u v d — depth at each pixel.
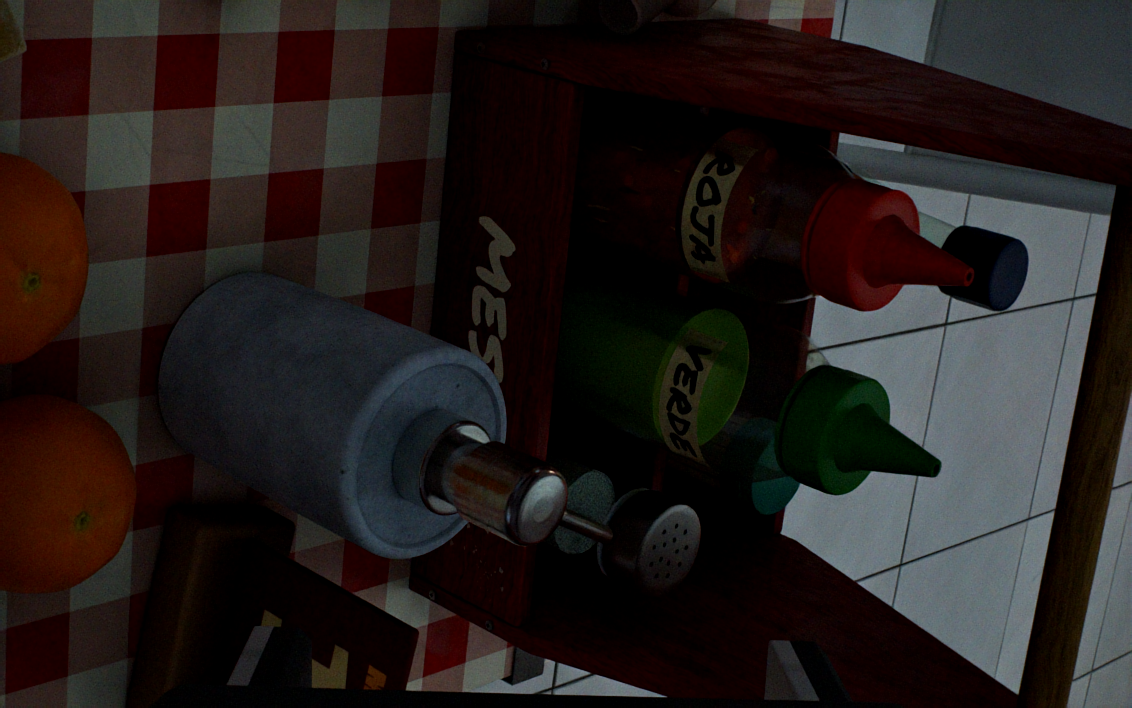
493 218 0.722
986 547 2.790
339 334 0.627
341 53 0.684
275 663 0.280
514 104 0.705
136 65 0.623
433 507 0.612
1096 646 3.189
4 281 0.549
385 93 0.705
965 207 2.476
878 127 0.636
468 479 0.595
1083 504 0.654
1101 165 0.607
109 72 0.617
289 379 0.621
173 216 0.651
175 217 0.652
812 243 0.650
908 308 2.445
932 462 0.653
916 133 0.631
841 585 0.819
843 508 2.466
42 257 0.556
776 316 0.842
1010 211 2.563
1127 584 3.210
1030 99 0.705
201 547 0.674
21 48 0.556
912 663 0.754
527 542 0.592
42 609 0.658
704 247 0.674
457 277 0.741
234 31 0.648
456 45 0.722
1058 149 0.613
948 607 2.757
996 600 2.864
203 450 0.661
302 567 0.668
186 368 0.653
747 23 0.825
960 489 2.681
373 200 0.716
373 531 0.616
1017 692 3.014
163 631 0.683
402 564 0.784
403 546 0.628
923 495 2.609
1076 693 3.184
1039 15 1.102
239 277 0.673
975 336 2.590
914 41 2.283
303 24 0.668
